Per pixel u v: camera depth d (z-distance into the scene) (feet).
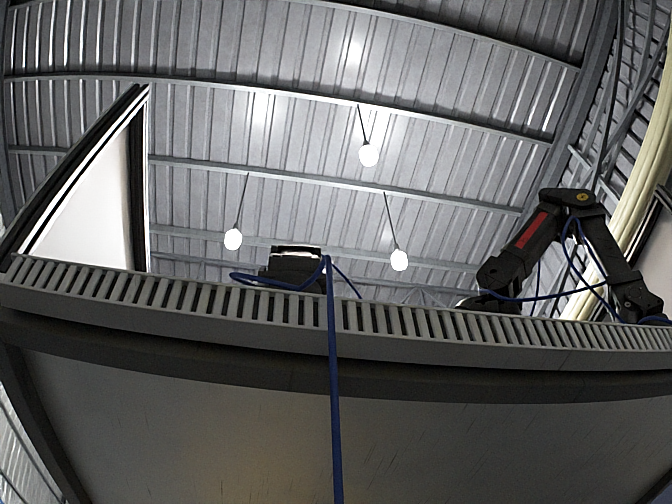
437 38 17.973
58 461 1.775
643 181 12.697
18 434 22.557
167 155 21.030
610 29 15.625
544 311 21.002
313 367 1.389
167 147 20.769
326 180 21.679
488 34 17.709
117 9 16.456
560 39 17.603
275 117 20.052
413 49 18.279
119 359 1.332
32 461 24.468
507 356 1.423
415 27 17.711
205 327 1.305
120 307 1.256
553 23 17.155
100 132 2.230
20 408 1.515
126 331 1.352
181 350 1.343
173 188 22.106
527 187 22.457
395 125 20.407
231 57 18.287
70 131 19.907
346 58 18.498
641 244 3.616
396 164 21.659
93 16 16.435
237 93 19.282
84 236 2.405
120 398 1.607
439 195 22.559
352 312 1.404
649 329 1.603
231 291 1.384
